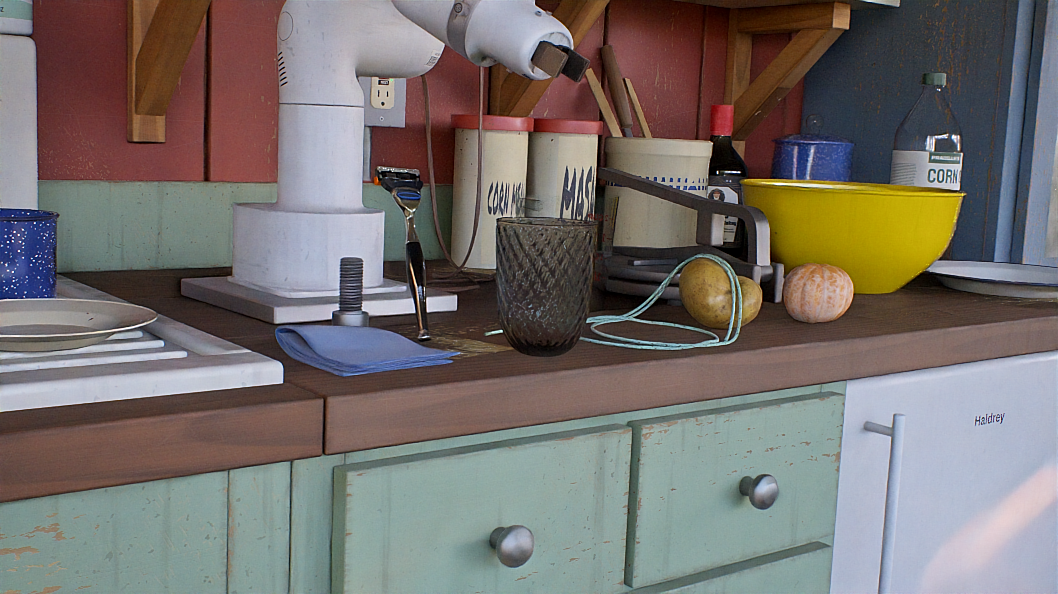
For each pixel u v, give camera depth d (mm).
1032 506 1465
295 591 831
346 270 981
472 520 891
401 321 1087
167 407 729
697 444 1030
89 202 1316
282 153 1125
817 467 1136
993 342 1252
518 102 1605
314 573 839
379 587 848
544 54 926
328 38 1096
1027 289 1451
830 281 1157
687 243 1636
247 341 956
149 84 1306
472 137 1510
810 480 1132
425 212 1583
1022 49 1744
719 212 1280
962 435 1349
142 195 1351
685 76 1869
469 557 894
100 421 690
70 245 1309
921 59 1852
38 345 811
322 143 1109
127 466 701
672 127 1866
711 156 1661
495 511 904
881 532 1278
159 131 1356
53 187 1291
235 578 802
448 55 1599
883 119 1911
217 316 1069
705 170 1646
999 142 1756
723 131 1774
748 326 1148
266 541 812
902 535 1303
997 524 1421
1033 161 1762
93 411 712
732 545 1076
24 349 813
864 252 1372
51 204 1292
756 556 1132
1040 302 1432
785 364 1052
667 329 1108
